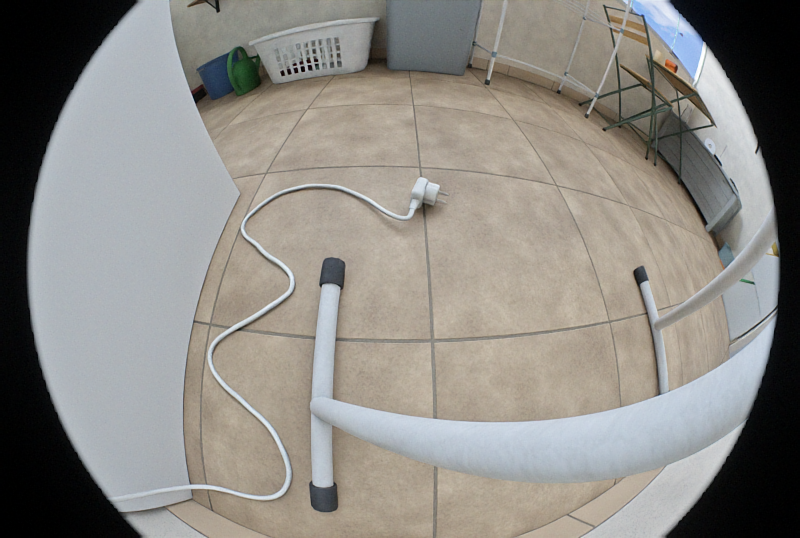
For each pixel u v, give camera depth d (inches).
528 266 13.47
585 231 15.45
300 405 9.18
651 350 10.47
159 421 5.40
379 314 11.67
